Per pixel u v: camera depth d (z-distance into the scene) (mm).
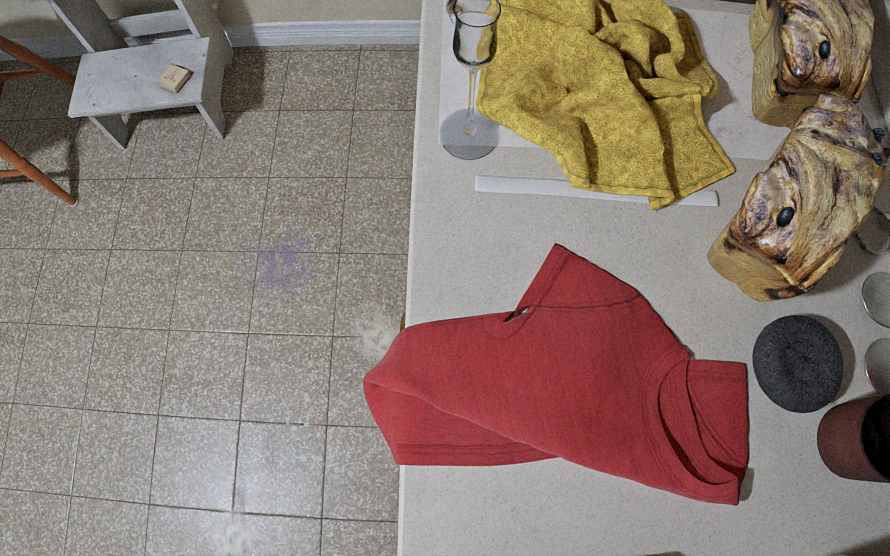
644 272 597
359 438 1414
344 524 1349
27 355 1458
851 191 478
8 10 1566
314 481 1380
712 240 610
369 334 1496
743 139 649
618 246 606
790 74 559
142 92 1433
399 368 547
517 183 625
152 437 1401
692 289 592
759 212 486
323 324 1502
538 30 663
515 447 537
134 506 1346
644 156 615
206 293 1523
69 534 1317
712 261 586
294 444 1406
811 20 545
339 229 1585
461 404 531
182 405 1429
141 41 1729
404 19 1693
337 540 1337
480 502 525
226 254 1558
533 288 585
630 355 556
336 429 1420
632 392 545
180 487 1365
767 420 550
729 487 502
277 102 1711
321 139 1672
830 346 530
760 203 487
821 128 503
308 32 1730
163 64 1461
